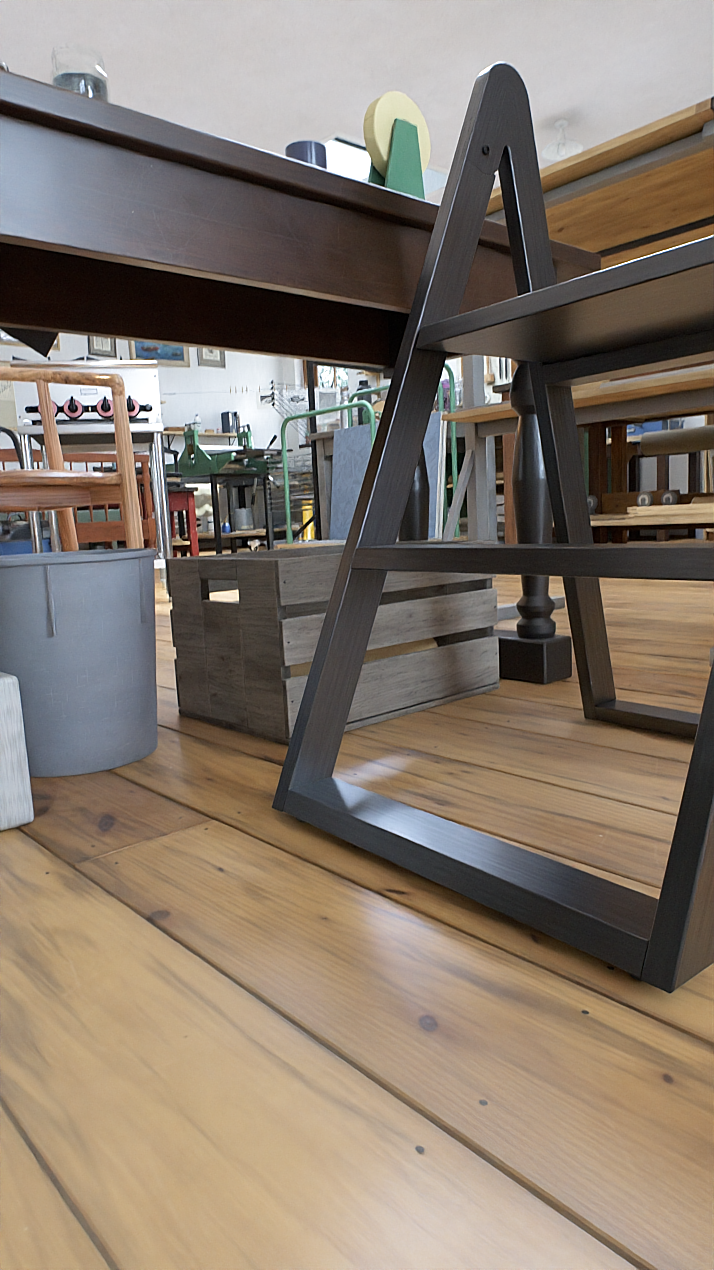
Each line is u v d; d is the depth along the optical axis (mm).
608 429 6473
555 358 969
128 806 892
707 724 514
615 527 4431
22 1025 506
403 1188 369
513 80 930
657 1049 453
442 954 562
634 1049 454
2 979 559
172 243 890
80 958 582
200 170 906
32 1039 491
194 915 636
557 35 4303
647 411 1750
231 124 5087
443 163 5809
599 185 1556
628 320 786
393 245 1104
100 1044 483
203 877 703
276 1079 445
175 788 947
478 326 796
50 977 559
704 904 500
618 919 532
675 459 6461
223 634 1177
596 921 533
